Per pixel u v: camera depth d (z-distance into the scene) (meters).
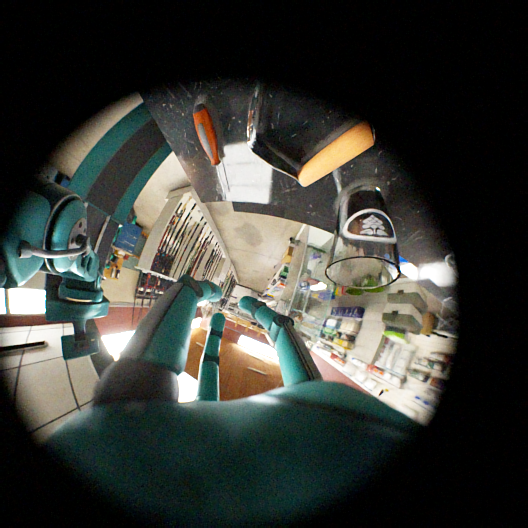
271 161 0.065
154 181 0.686
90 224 0.178
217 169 0.100
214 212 1.143
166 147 0.206
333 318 1.534
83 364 0.848
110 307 2.203
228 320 8.609
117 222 0.262
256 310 0.096
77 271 0.079
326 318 1.652
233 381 3.918
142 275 2.861
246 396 3.229
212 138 0.053
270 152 0.061
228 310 6.770
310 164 0.053
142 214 1.372
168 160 0.460
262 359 6.682
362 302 0.947
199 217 1.159
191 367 3.956
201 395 0.058
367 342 0.728
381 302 0.647
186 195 0.793
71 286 0.143
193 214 1.114
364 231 0.050
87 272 0.118
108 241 0.269
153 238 0.880
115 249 1.652
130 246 1.819
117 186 0.182
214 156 0.077
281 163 0.067
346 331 1.055
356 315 0.942
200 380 0.070
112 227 0.257
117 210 0.237
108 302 0.274
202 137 0.051
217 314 0.125
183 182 0.712
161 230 0.846
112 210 0.220
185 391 2.773
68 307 0.137
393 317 0.408
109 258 1.279
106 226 0.234
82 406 0.456
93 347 0.220
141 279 2.871
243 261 2.598
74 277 0.112
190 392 2.809
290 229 0.985
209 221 1.264
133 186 0.230
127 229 1.566
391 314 0.431
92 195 0.134
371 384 1.104
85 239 0.052
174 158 0.446
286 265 1.172
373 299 0.768
